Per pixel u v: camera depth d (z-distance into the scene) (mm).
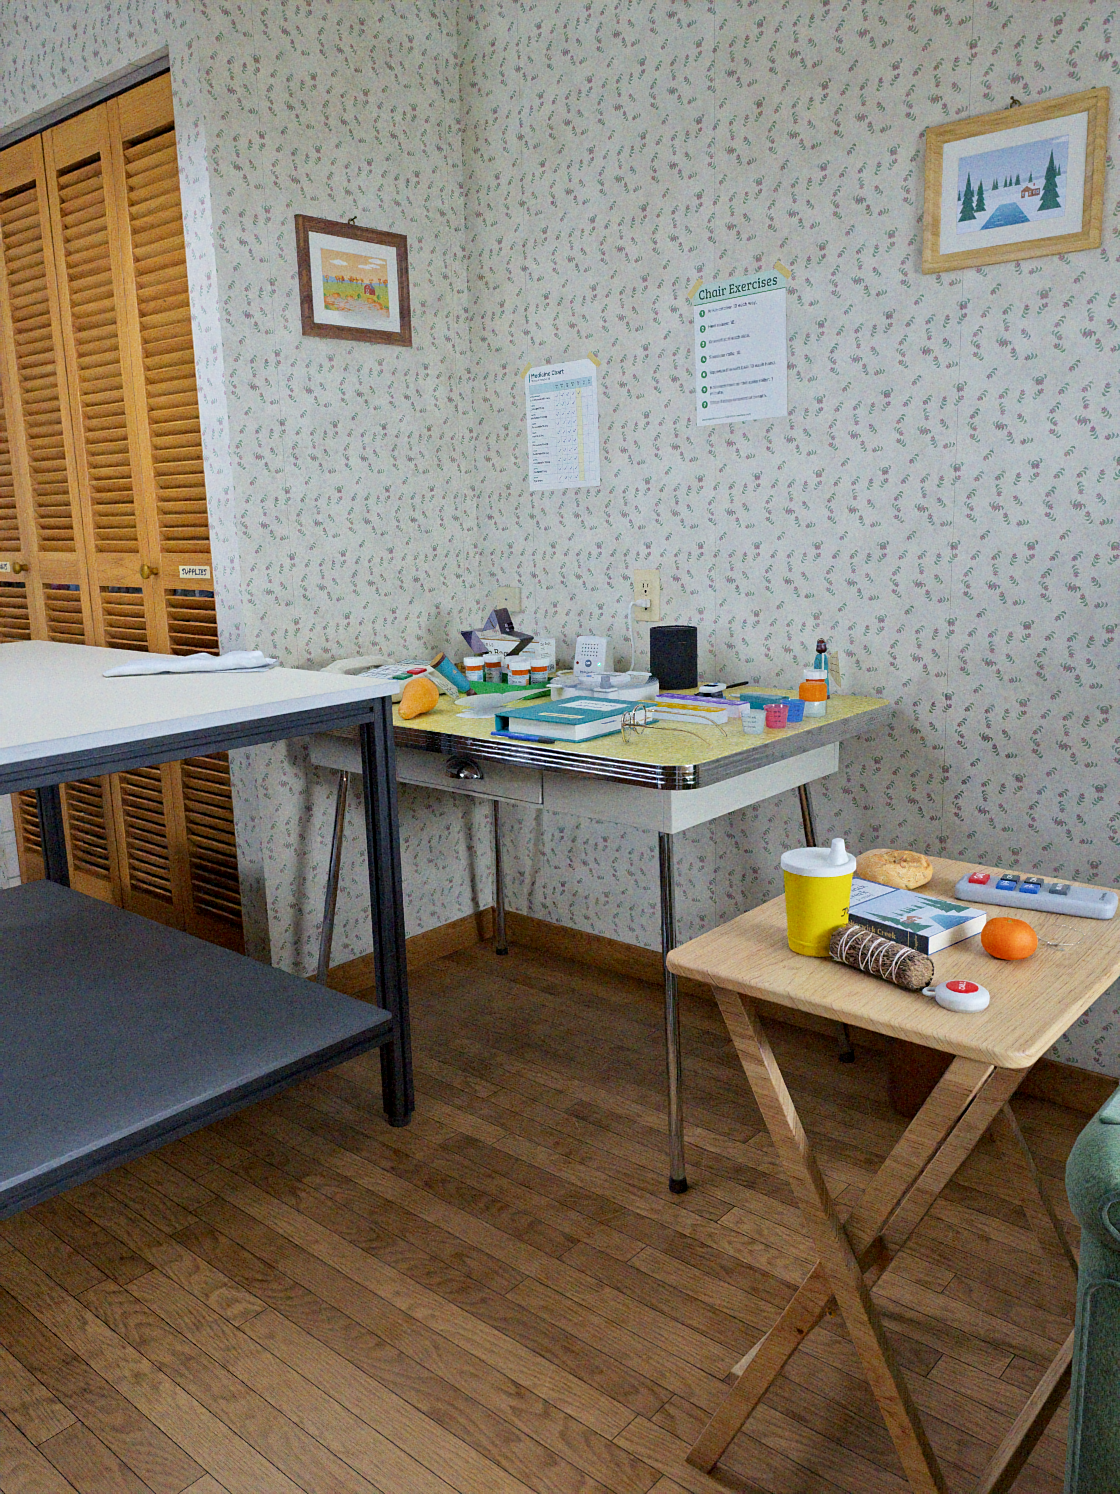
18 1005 2214
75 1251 1851
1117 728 2040
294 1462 1428
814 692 2101
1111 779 2061
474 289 2833
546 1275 1761
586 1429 1466
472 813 3063
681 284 2458
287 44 2406
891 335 2184
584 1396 1520
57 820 2958
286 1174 2050
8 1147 1713
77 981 2321
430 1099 2296
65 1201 1987
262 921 2627
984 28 1991
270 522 2501
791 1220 1879
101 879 3170
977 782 2220
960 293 2090
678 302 2470
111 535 2852
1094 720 2063
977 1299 1683
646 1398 1514
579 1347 1609
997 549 2123
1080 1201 911
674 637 2435
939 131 2049
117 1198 1991
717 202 2372
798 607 2406
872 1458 1410
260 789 2557
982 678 2181
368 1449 1444
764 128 2279
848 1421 1467
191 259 2388
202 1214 1939
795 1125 1206
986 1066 1072
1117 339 1938
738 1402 1340
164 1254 1837
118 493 2782
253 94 2360
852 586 2320
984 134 2012
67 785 3221
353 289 2588
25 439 3034
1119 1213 885
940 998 1088
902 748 2308
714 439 2469
